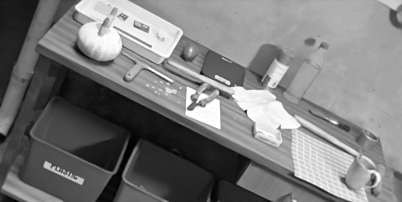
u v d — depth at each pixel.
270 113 2.268
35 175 2.327
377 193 2.127
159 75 2.106
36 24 2.450
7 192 2.287
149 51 2.155
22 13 3.698
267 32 2.419
